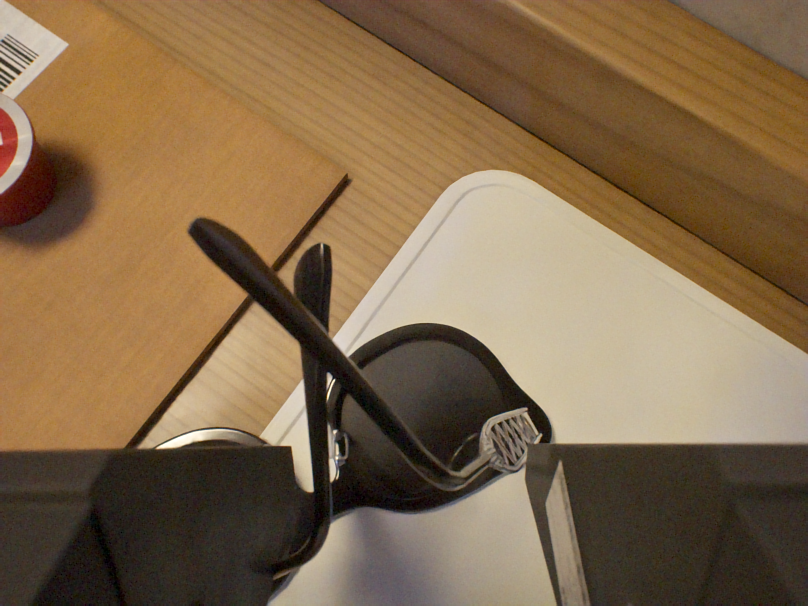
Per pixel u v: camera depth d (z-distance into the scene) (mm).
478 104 224
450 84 226
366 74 226
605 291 205
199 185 208
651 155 192
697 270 209
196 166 209
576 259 208
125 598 60
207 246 84
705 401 196
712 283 208
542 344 200
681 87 170
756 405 196
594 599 93
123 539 59
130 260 200
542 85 196
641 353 200
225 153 211
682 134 177
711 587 58
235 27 229
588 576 96
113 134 212
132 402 189
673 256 210
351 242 209
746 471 54
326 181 209
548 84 194
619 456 81
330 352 90
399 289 203
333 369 91
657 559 69
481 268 206
